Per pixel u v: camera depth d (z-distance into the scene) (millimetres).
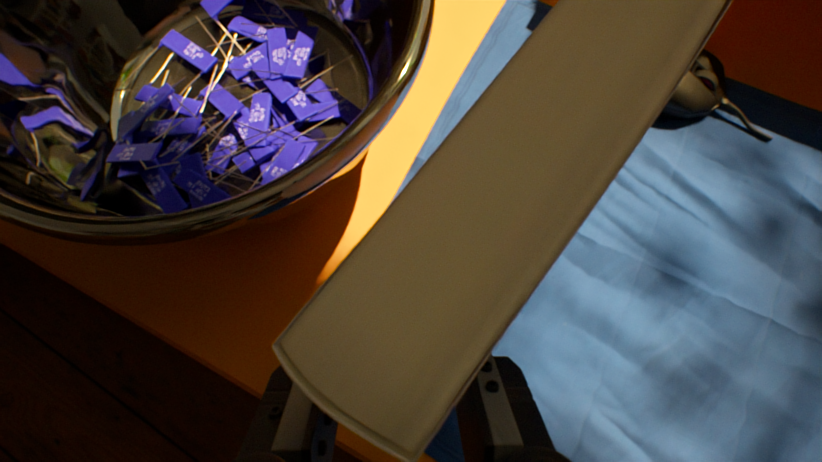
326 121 287
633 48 75
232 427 798
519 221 65
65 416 807
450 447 226
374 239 65
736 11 312
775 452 224
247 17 307
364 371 59
